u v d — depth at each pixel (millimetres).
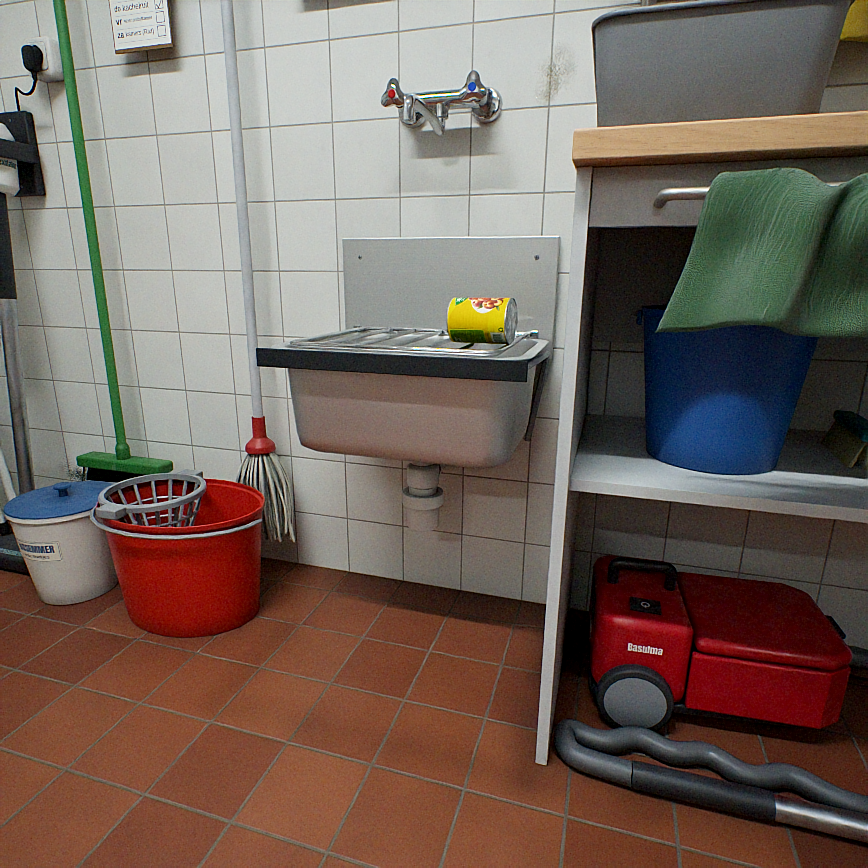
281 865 748
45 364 1610
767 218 550
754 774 853
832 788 828
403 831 795
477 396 907
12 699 1034
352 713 1008
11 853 760
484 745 942
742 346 759
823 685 899
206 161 1307
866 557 1120
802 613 1006
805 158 612
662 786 835
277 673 1108
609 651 969
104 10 1284
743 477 821
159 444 1565
